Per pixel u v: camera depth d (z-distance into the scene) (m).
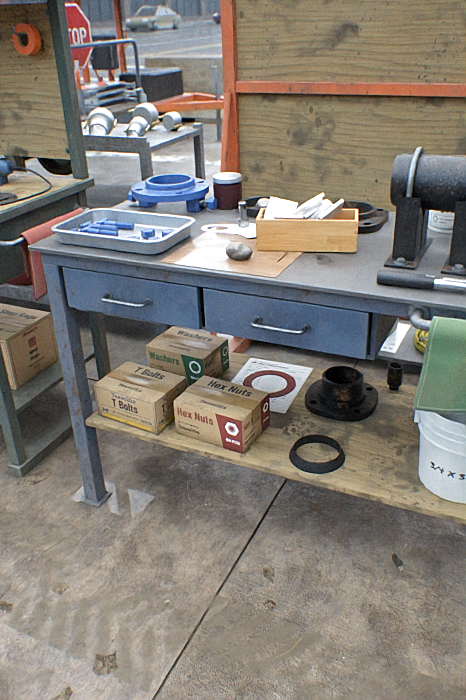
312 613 1.684
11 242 1.891
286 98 2.400
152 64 8.894
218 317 1.558
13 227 2.002
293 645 1.600
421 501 1.575
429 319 1.333
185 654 1.590
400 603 1.702
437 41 2.112
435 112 2.208
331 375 1.994
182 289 1.567
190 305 1.578
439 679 1.509
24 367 2.337
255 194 2.622
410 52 2.159
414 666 1.540
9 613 1.716
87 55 5.047
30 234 1.937
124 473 2.217
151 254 1.593
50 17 2.027
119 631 1.655
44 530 1.986
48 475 2.217
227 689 1.505
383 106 2.270
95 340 2.522
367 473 1.675
